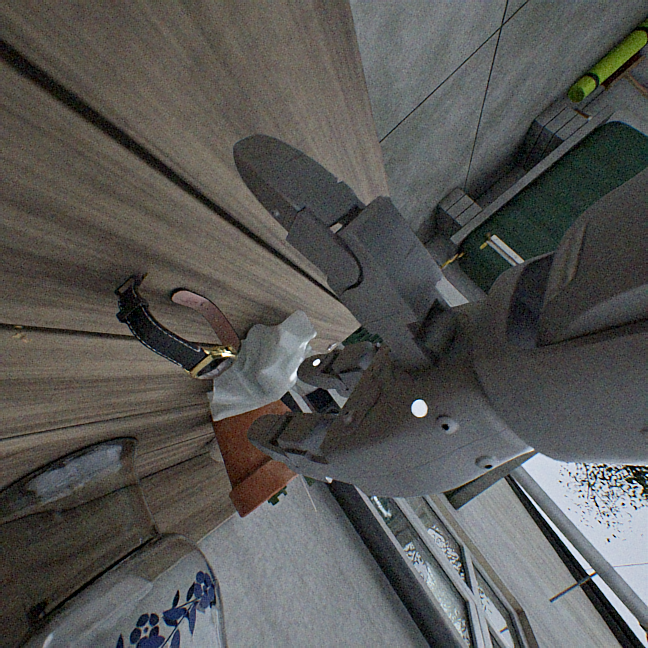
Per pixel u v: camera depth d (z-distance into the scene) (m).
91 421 0.276
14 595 0.329
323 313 0.432
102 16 0.097
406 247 0.104
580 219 0.084
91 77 0.105
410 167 1.996
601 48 2.371
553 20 1.738
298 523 0.776
